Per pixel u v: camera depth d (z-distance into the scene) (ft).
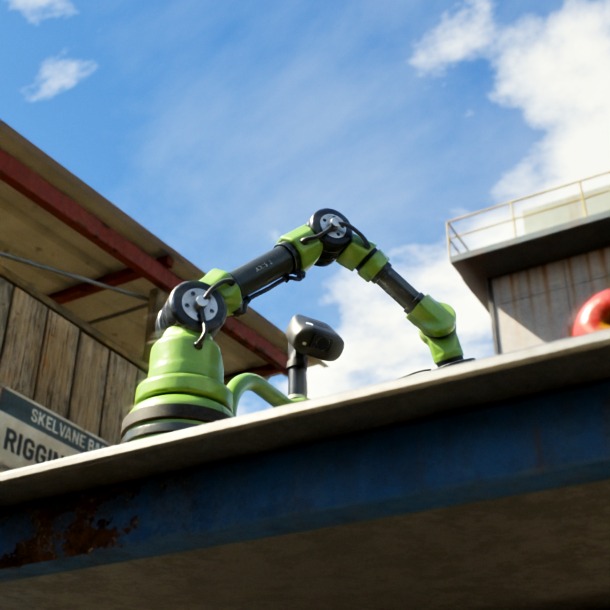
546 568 3.548
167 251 15.378
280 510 2.544
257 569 3.628
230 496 2.649
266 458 2.645
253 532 2.641
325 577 3.702
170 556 3.507
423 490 2.361
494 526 3.159
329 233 4.424
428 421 2.436
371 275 4.508
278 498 2.564
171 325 3.938
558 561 3.472
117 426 13.245
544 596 3.876
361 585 3.788
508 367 2.213
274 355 17.938
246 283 4.169
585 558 3.436
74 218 13.694
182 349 3.799
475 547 3.351
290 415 2.467
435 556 3.448
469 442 2.351
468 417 2.383
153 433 3.556
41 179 13.267
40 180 13.243
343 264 4.559
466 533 3.225
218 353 3.877
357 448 2.508
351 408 2.414
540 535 3.228
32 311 12.323
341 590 3.856
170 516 2.726
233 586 3.835
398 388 2.332
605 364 2.191
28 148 12.996
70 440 12.321
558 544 3.306
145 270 14.931
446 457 2.364
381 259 4.509
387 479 2.421
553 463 2.217
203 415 3.590
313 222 4.427
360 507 2.456
